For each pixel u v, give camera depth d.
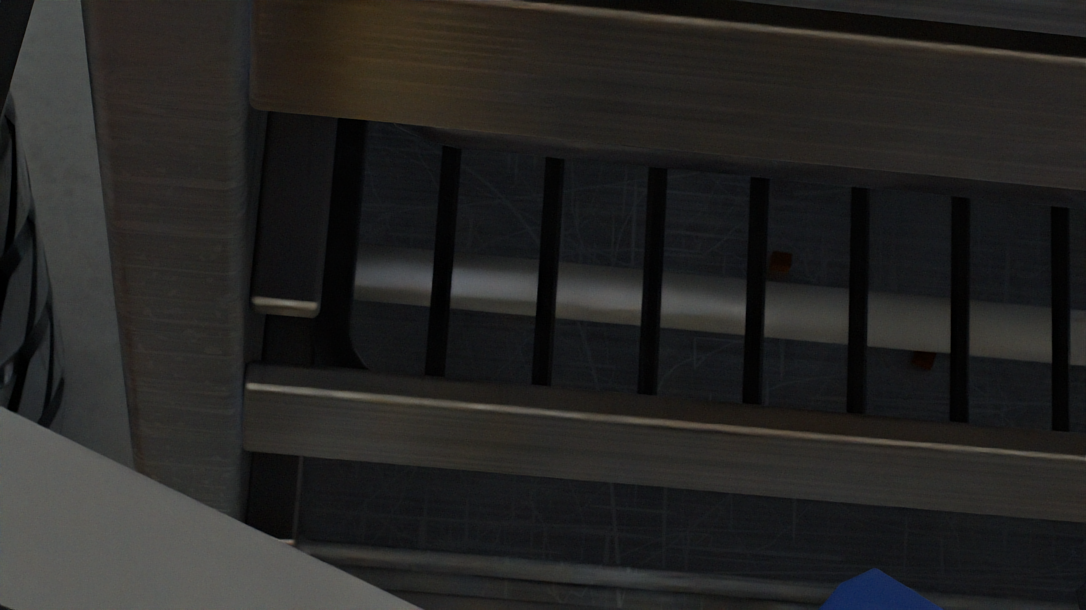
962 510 0.343
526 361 0.474
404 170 0.484
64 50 0.520
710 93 0.228
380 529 0.462
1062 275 0.422
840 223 0.490
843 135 0.235
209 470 0.346
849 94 0.227
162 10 0.219
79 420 0.496
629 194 0.487
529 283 0.443
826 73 0.223
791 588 0.456
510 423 0.319
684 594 0.467
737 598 0.467
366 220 0.480
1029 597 0.470
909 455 0.322
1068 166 0.238
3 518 0.089
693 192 0.489
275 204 0.307
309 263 0.305
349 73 0.229
